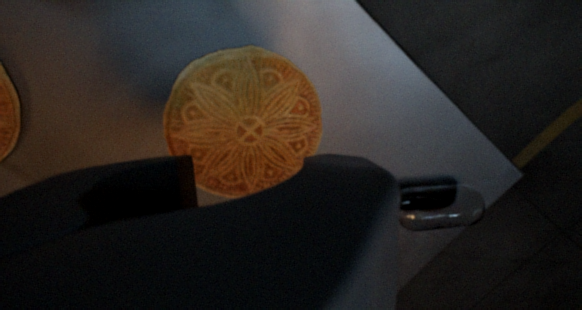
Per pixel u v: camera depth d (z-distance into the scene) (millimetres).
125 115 245
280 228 56
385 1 1119
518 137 1520
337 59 262
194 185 142
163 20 224
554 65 1389
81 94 232
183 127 255
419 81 288
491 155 344
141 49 228
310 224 57
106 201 85
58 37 215
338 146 298
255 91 255
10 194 76
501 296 2047
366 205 63
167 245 53
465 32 1235
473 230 1731
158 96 244
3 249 54
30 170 247
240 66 245
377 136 303
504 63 1332
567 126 1554
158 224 59
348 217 59
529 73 1379
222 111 256
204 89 246
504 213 1726
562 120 1531
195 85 243
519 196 1695
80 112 237
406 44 1203
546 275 2046
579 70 1428
